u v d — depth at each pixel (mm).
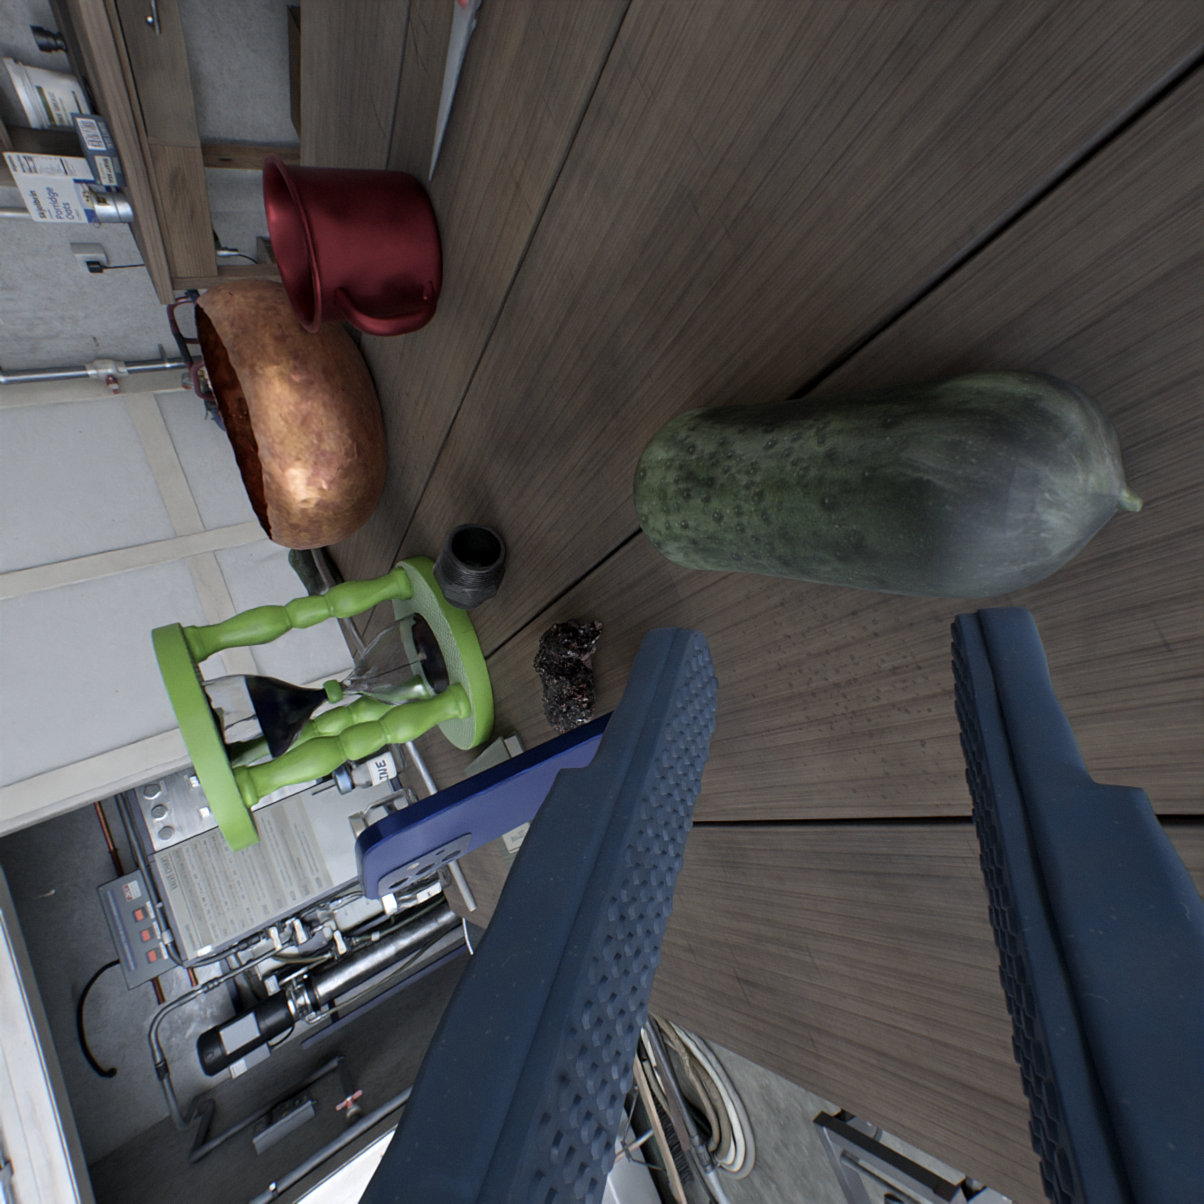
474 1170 66
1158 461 150
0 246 2214
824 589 239
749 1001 373
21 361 2662
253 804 493
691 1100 2746
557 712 408
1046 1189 68
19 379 2622
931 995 256
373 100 420
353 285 383
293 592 2942
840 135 186
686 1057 2408
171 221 1782
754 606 272
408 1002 3949
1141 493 154
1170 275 140
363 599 594
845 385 208
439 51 341
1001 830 80
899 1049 281
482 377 412
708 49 213
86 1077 3825
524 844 99
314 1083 3394
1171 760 166
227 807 473
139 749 2527
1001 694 96
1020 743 88
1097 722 177
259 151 2185
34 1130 2197
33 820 2411
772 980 346
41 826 4040
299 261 426
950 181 167
